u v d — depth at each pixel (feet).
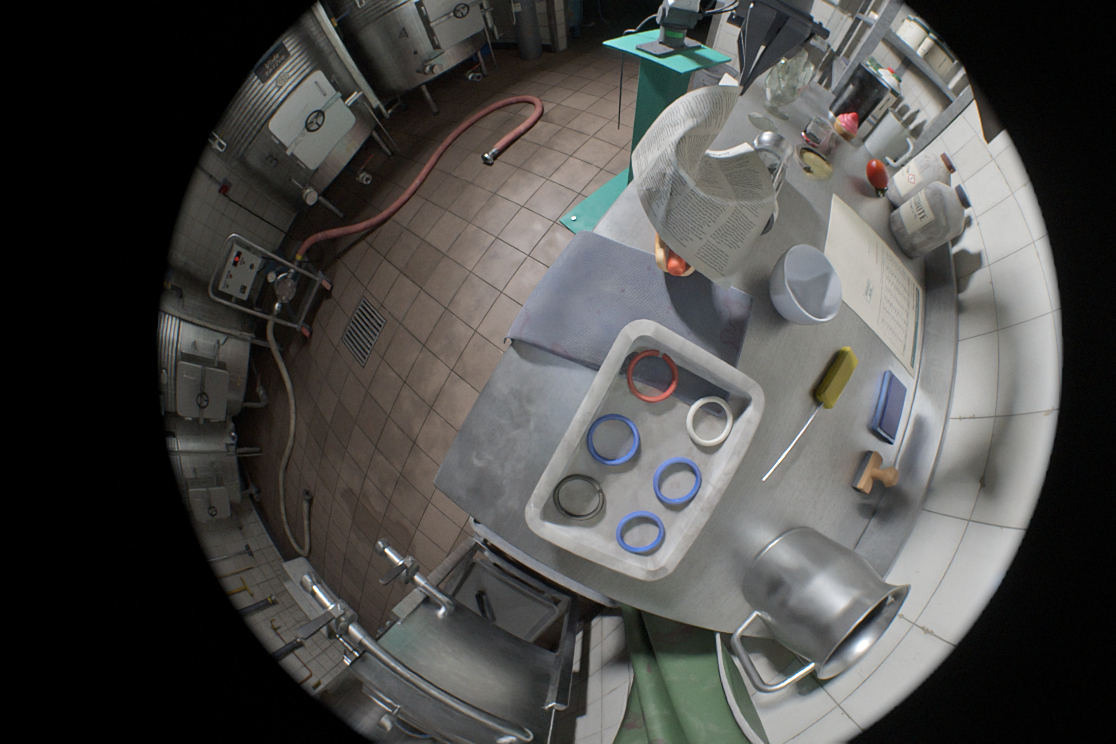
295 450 3.463
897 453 0.956
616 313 1.014
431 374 3.833
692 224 0.837
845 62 1.597
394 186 4.377
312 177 2.472
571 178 4.352
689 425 0.937
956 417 0.655
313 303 3.971
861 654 0.266
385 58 2.291
